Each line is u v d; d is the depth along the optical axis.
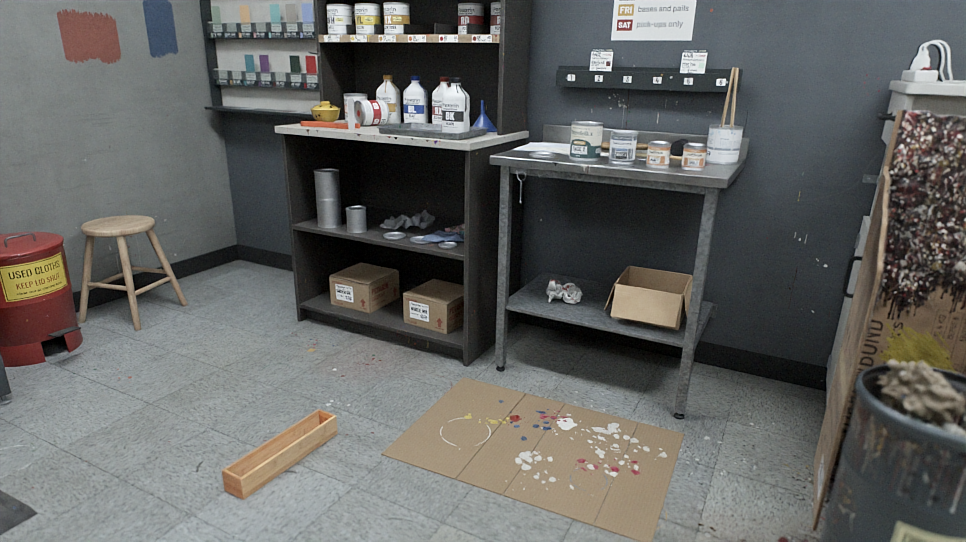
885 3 1.922
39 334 2.409
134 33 2.933
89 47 2.764
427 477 1.810
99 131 2.867
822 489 1.593
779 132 2.163
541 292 2.492
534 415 2.132
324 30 2.676
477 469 1.843
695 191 1.890
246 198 3.543
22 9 2.511
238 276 3.440
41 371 2.368
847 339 1.679
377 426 2.057
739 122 2.214
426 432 2.022
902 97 1.695
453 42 2.361
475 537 1.585
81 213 2.859
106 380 2.312
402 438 1.987
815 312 2.279
